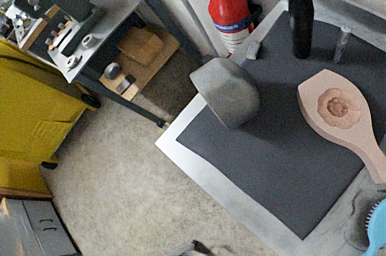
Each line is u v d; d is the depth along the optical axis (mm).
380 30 274
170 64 1623
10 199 1338
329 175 280
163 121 1461
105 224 1437
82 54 837
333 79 286
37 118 1409
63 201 1689
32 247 1140
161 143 417
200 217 1188
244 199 325
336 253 243
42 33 999
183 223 1216
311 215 274
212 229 1139
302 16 245
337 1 297
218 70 275
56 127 1547
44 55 1089
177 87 1527
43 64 1559
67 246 1393
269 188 309
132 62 1279
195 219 1196
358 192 257
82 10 830
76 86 1861
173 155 399
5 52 1105
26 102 1269
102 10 855
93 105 1680
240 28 524
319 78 296
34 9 670
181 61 1588
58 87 1445
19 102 1228
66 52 867
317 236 263
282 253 276
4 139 1279
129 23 1362
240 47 410
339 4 300
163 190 1333
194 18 745
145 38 1122
